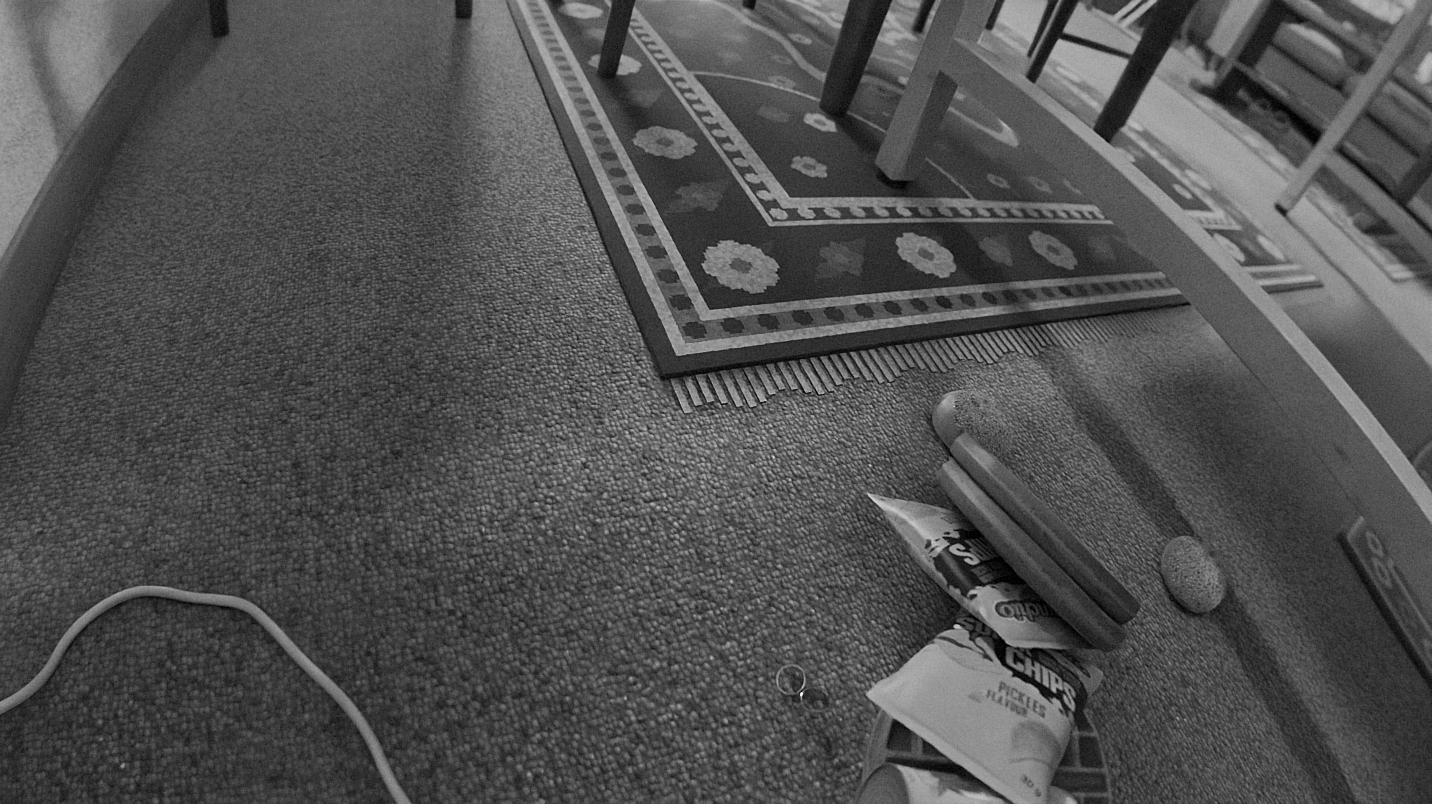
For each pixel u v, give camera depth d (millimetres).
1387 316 1161
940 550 395
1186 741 407
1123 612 347
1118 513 545
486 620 384
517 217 636
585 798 329
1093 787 344
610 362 538
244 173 608
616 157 729
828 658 412
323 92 738
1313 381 379
